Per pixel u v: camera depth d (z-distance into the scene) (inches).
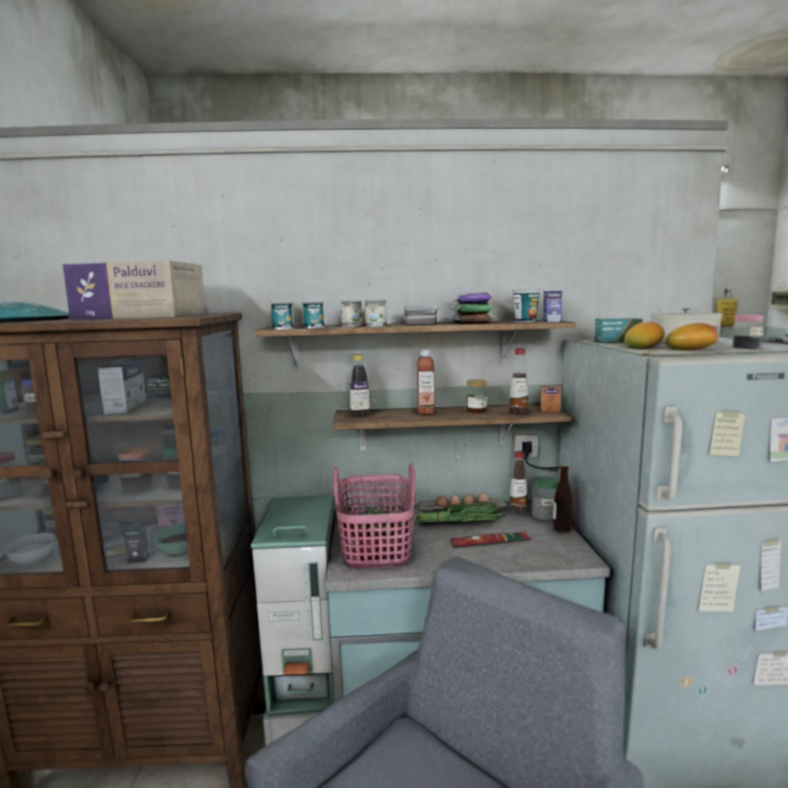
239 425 68.41
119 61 135.97
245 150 64.98
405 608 57.08
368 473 74.50
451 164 67.17
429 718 49.59
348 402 72.40
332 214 67.57
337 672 58.16
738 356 48.94
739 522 50.94
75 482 53.09
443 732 48.43
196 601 56.27
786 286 166.77
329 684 62.04
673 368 47.57
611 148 67.27
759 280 175.94
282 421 72.41
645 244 70.41
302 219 67.50
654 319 64.31
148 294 54.41
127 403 54.80
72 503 52.96
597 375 60.54
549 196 68.56
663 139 67.91
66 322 49.36
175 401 52.03
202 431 52.76
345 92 158.12
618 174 68.48
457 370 72.35
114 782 66.16
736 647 53.72
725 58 150.22
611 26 131.76
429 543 63.68
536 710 42.14
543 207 68.79
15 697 57.78
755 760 56.77
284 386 71.50
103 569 55.03
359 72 157.05
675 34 135.97
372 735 47.99
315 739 42.42
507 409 70.29
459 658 47.41
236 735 59.77
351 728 45.44
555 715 41.02
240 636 64.43
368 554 57.58
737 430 48.97
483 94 160.27
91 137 64.26
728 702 55.02
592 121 66.82
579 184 68.47
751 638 53.62
